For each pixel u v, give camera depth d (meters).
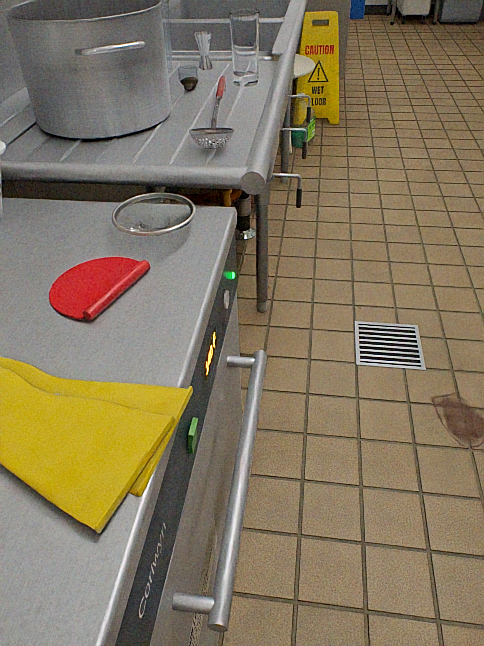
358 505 1.298
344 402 1.555
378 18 5.813
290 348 1.742
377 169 2.792
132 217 0.701
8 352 0.533
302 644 1.065
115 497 0.385
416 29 5.338
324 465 1.390
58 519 0.390
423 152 2.947
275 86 1.055
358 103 3.624
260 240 1.684
